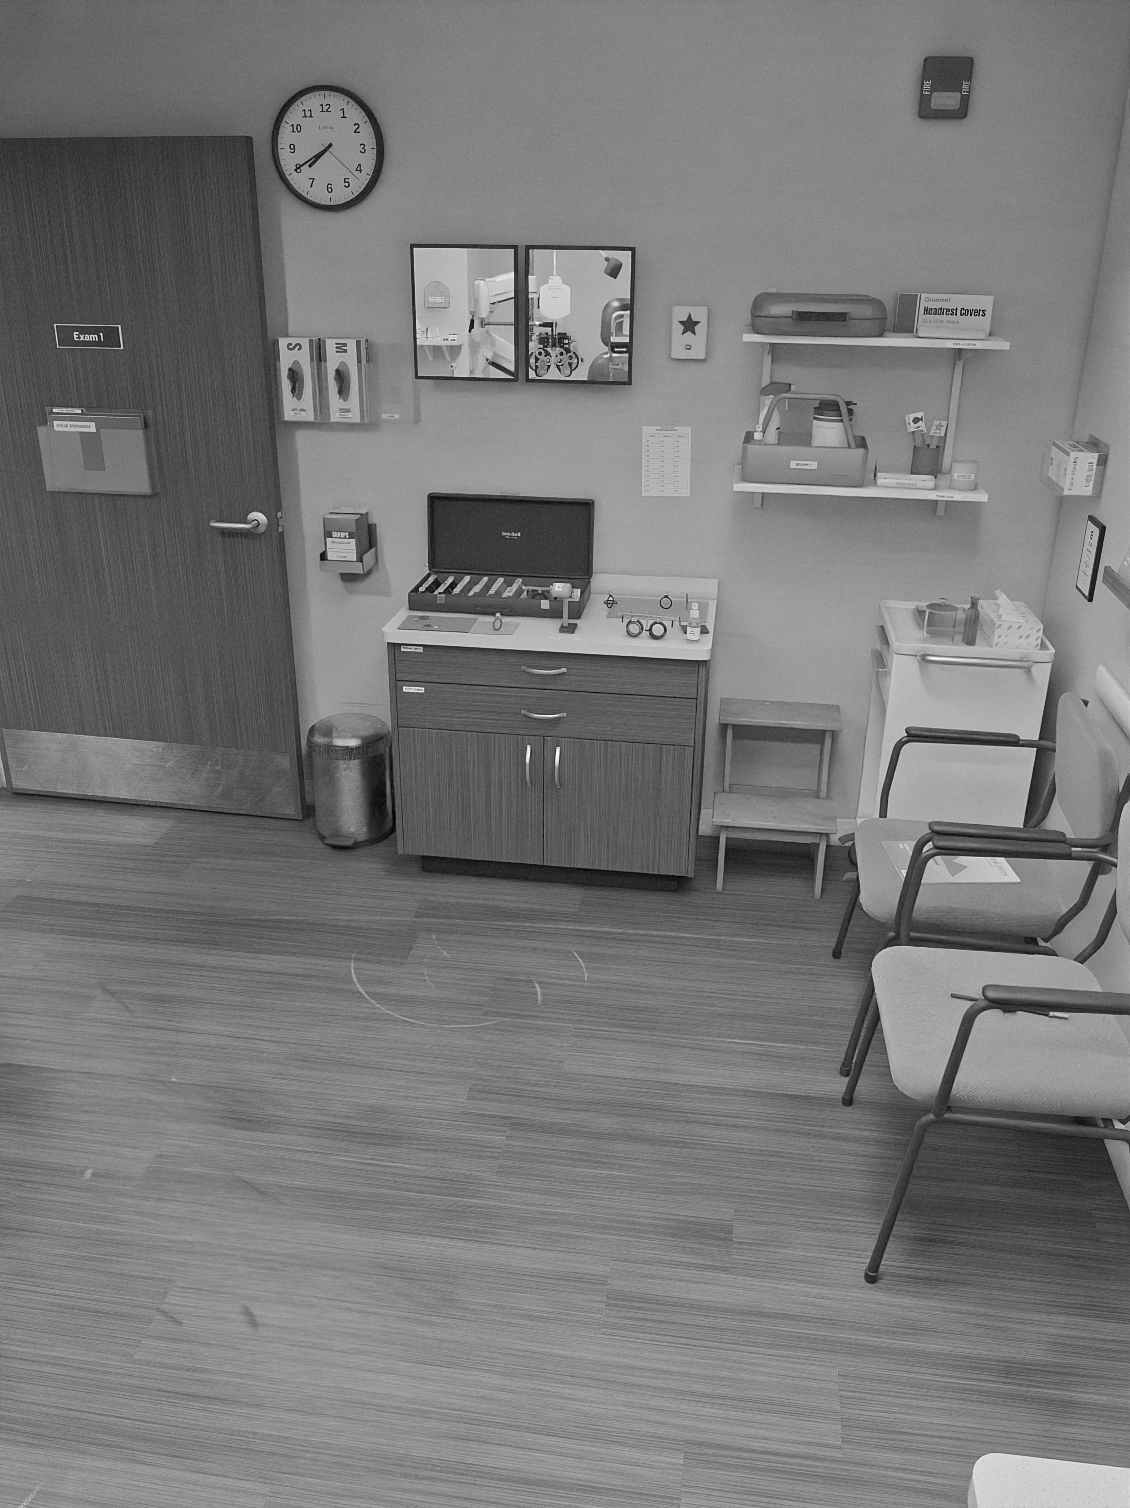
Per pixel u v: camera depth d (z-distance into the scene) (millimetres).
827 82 3046
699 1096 2731
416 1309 2176
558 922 3415
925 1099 2107
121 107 3304
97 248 3342
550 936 3346
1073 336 3197
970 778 3226
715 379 3371
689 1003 3063
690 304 3302
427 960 3227
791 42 3022
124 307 3394
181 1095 2708
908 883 2566
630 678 3250
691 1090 2750
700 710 3258
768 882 3641
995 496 3388
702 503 3512
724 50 3050
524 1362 2076
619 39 3073
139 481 3552
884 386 3315
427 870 3672
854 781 3786
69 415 3511
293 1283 2226
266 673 3771
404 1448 1923
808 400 3358
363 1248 2307
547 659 3262
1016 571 3461
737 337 3319
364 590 3765
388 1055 2852
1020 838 2475
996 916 2622
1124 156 2956
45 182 3295
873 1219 2392
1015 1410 1997
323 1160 2525
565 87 3134
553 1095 2728
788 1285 2238
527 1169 2510
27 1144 2552
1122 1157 2483
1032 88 2987
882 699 3573
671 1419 1978
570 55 3103
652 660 3221
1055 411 3277
